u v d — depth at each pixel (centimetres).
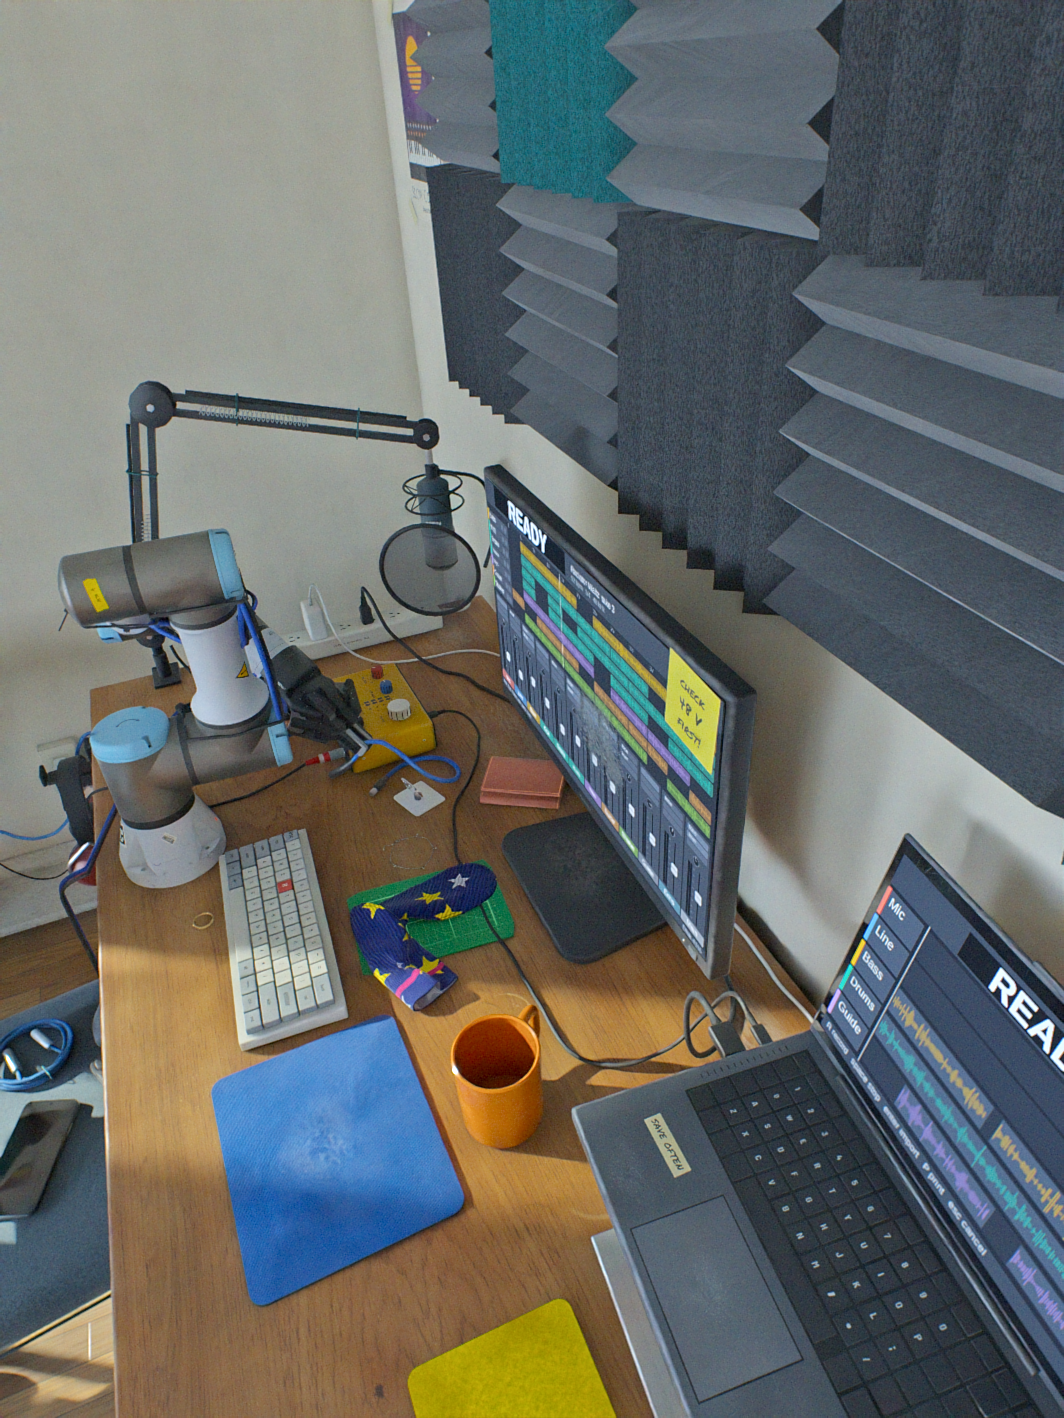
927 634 64.5
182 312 162.5
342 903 113.0
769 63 66.0
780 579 82.0
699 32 69.4
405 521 199.2
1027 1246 58.9
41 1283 105.4
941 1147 65.6
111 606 95.9
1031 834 65.7
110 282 156.1
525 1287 76.9
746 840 106.5
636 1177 69.9
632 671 83.8
